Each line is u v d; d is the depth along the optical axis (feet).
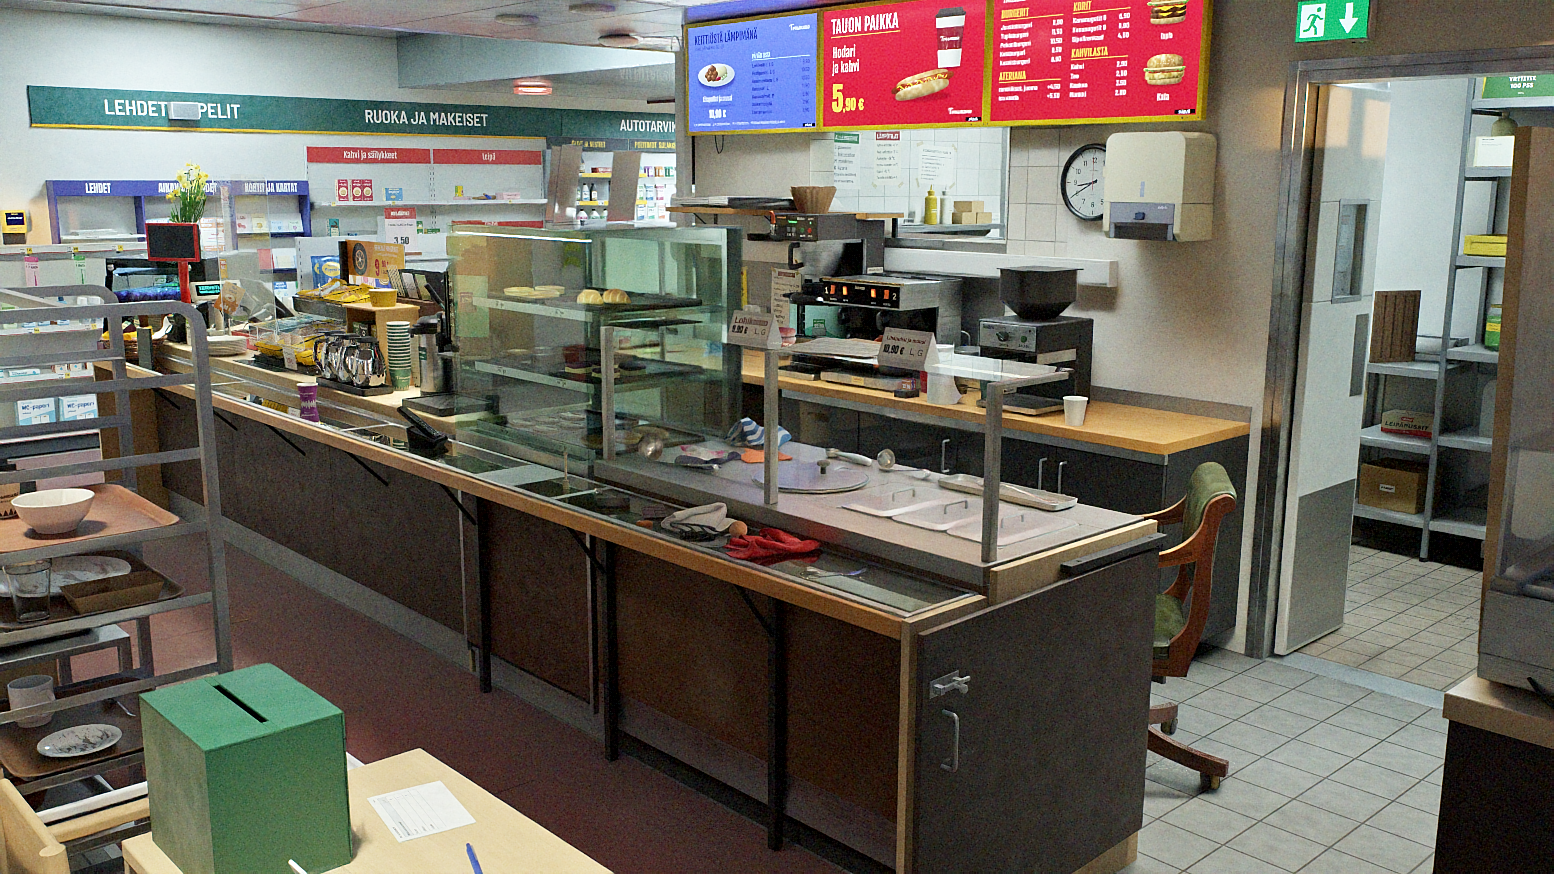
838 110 19.872
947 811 9.151
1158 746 12.887
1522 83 18.597
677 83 22.662
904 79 18.856
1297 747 13.712
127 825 10.468
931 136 24.119
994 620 9.231
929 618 9.123
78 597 8.288
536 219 43.091
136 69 34.419
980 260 18.364
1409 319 20.692
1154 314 16.705
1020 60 17.372
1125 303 16.992
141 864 5.528
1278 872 11.243
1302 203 15.185
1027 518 10.765
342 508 17.613
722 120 21.808
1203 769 12.678
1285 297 15.378
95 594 8.354
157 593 8.346
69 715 8.931
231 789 5.134
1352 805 12.450
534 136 42.642
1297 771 13.158
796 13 20.231
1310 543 16.261
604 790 12.685
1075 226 17.394
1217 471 12.638
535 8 20.353
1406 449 20.316
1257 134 15.414
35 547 7.721
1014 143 17.934
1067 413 15.668
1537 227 7.481
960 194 24.902
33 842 6.212
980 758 9.349
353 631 17.058
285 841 5.318
